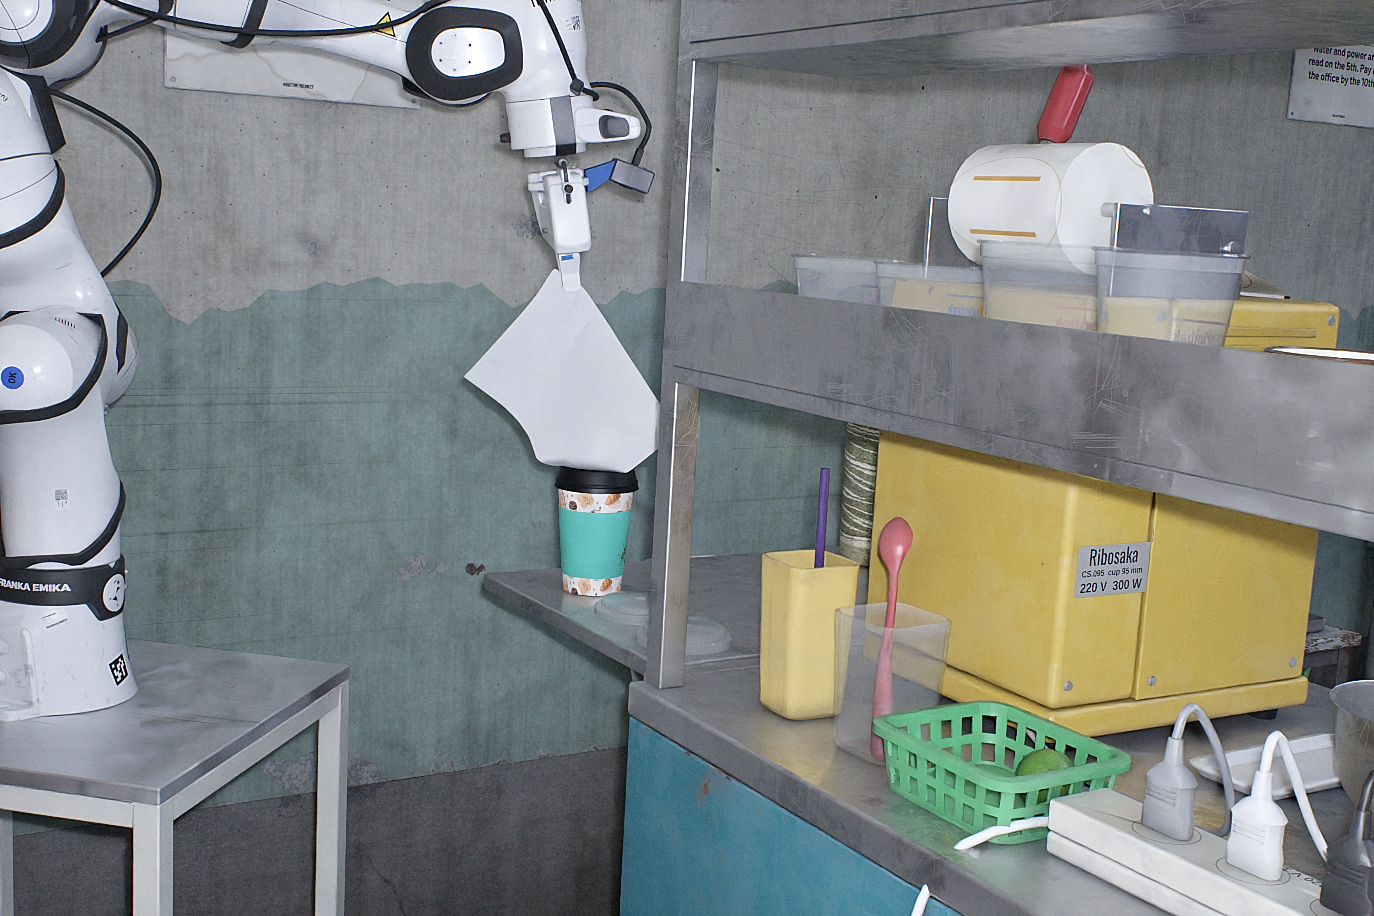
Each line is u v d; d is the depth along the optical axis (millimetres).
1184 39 967
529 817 2451
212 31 1502
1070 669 1217
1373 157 3248
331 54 2097
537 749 2438
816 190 2542
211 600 2135
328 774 1736
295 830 2252
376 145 2153
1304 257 3186
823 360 1126
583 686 2463
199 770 1419
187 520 2101
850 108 2550
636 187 1599
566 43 1541
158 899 1368
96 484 1522
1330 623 3423
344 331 2171
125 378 1579
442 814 2371
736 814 1231
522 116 1557
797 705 1281
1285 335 1271
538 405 1671
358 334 2182
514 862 2450
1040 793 1091
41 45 1410
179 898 2180
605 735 2499
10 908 1869
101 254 1991
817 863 1141
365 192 2156
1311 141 3141
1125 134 2875
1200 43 982
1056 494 1202
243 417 2117
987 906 987
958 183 1317
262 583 2168
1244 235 1248
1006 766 1188
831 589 1273
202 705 1574
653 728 1340
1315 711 1394
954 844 1049
